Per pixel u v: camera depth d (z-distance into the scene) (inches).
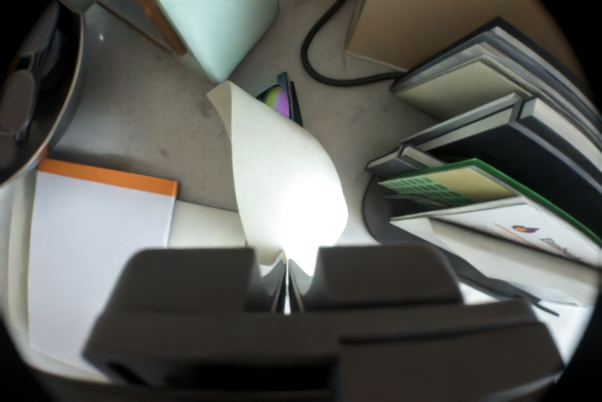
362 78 10.38
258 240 5.05
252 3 7.53
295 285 3.72
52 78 8.74
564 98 4.47
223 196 10.52
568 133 4.21
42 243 9.62
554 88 4.40
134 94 10.37
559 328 11.08
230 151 10.52
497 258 6.89
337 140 10.65
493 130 5.13
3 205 10.19
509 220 5.62
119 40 10.33
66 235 9.66
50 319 9.65
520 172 6.15
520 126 4.52
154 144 10.42
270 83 10.55
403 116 10.73
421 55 9.39
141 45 10.36
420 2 6.97
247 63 10.51
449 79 6.06
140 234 9.76
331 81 10.36
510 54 4.30
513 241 6.62
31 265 9.61
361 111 10.67
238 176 5.83
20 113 7.54
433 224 7.63
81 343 9.70
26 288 9.96
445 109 8.65
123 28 10.33
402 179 8.17
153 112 10.41
